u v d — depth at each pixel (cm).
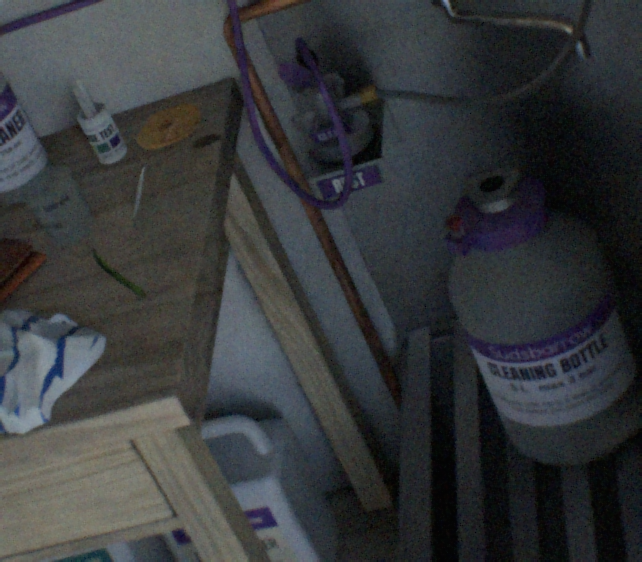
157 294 160.7
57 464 156.5
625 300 202.7
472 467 185.6
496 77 187.9
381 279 205.6
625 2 181.2
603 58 185.4
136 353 154.1
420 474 187.9
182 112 187.8
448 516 204.4
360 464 216.3
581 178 194.8
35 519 161.1
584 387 172.7
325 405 210.9
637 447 178.2
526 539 173.9
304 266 206.7
